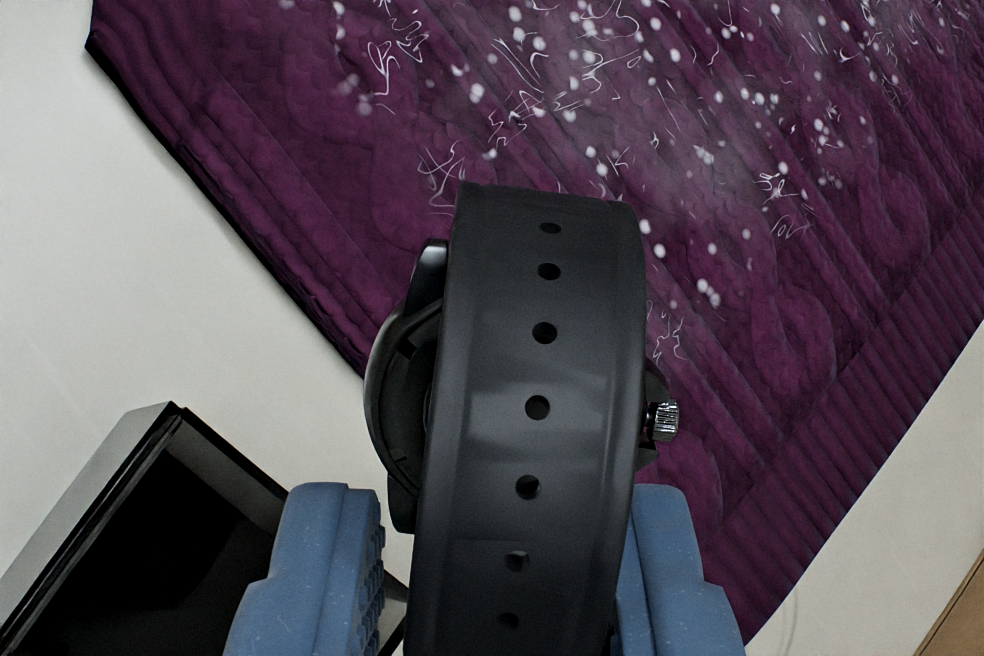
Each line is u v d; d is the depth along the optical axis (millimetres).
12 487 313
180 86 335
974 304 467
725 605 116
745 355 410
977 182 479
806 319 425
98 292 330
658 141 403
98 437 326
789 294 422
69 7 333
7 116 322
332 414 358
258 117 343
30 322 320
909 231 455
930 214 462
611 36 400
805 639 430
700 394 400
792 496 413
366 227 354
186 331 340
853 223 441
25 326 319
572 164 387
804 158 433
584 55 394
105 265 331
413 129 362
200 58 337
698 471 395
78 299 327
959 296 464
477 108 373
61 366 323
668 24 411
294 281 348
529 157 380
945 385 476
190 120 336
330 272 350
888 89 459
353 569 122
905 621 454
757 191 421
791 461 415
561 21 391
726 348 407
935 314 456
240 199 341
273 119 344
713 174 413
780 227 424
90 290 329
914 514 461
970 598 457
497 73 378
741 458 405
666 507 132
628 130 398
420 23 368
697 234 407
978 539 479
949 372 478
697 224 407
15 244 320
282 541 127
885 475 455
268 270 347
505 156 376
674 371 396
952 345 458
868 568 447
